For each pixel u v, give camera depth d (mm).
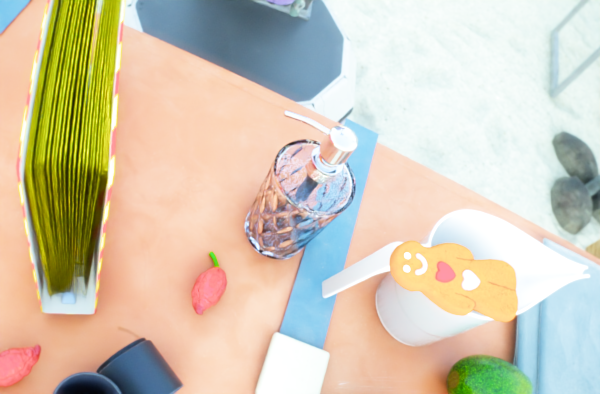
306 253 621
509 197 1596
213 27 1130
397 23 1810
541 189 1675
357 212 672
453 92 1737
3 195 523
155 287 540
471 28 1983
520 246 572
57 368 466
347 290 620
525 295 550
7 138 554
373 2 1821
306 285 602
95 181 331
